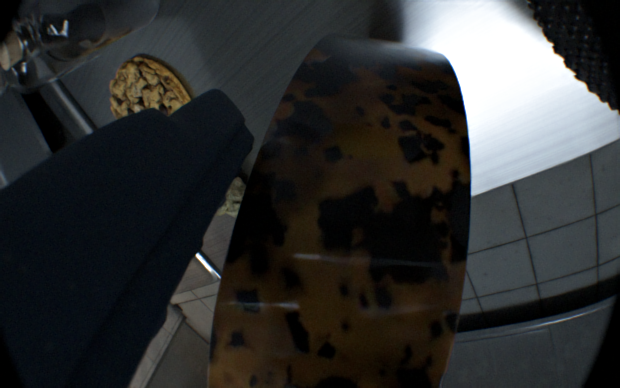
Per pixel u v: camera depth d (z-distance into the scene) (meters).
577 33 0.073
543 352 1.158
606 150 0.864
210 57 0.190
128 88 0.213
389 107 0.057
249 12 0.166
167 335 2.607
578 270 1.166
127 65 0.202
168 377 2.569
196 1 0.171
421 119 0.055
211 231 0.299
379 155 0.051
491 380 1.236
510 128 0.155
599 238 1.047
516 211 1.122
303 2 0.154
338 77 0.062
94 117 0.260
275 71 0.182
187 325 2.875
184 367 2.719
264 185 0.051
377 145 0.052
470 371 1.327
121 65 0.212
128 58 0.210
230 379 0.051
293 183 0.051
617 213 0.958
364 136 0.053
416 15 0.141
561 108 0.139
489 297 1.428
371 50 0.072
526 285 1.310
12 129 0.256
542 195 1.048
